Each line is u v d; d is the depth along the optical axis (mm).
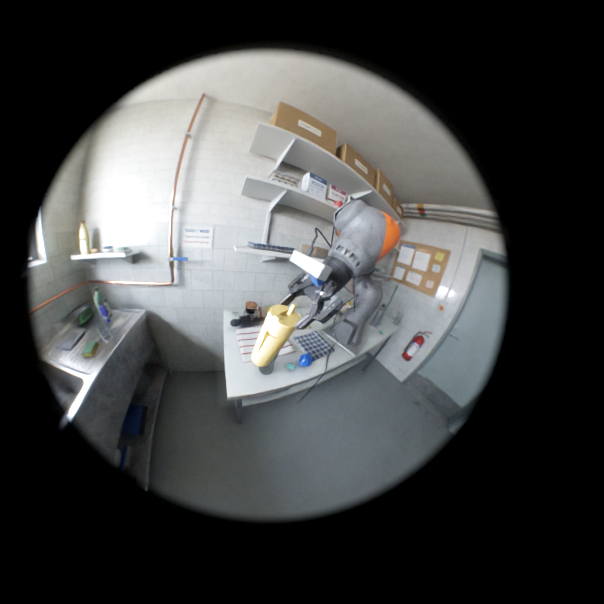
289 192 508
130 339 466
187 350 956
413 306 1079
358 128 360
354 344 668
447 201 408
